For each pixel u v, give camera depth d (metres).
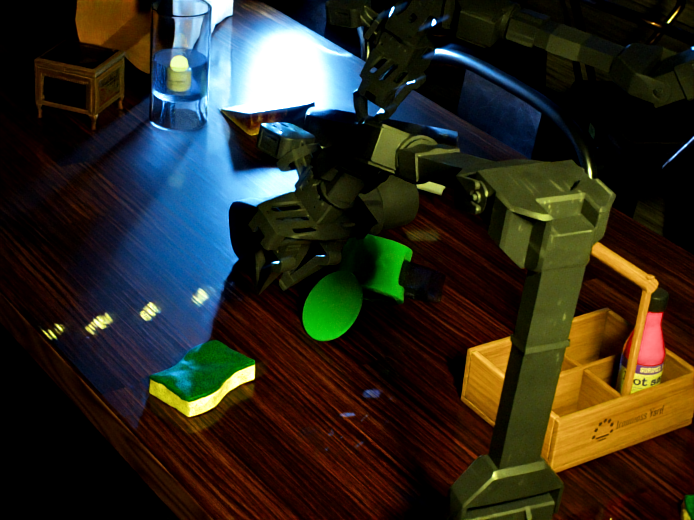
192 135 2.305
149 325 1.824
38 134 2.266
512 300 1.943
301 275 1.617
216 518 1.519
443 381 1.766
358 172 1.503
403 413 1.703
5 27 2.633
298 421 1.674
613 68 1.710
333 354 1.799
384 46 1.860
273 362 1.774
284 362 1.776
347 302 1.805
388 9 3.377
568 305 1.224
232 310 1.869
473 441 1.667
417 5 1.790
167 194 2.128
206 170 2.204
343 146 1.494
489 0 1.766
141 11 2.730
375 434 1.664
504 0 1.770
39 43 2.581
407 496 1.573
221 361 1.722
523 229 1.185
